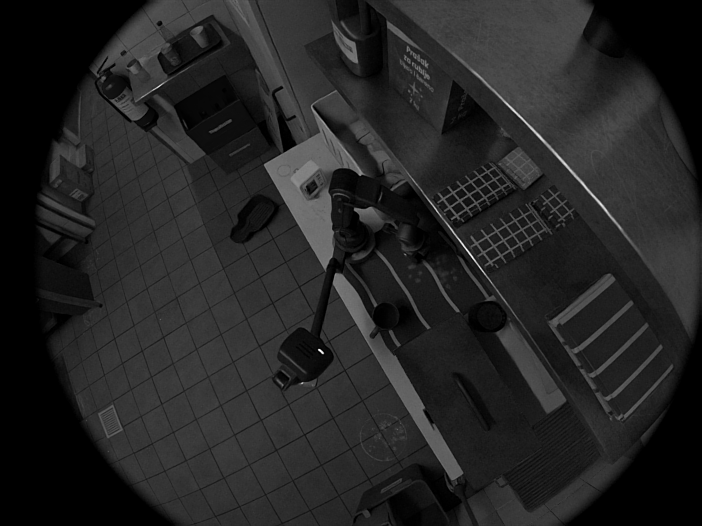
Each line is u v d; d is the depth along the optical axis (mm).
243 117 1877
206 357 1859
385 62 737
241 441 1695
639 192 235
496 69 284
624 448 447
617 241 238
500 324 883
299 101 1011
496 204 602
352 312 972
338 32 656
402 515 1506
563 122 261
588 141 253
